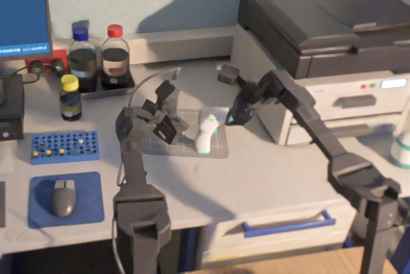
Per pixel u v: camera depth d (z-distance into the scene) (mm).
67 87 1393
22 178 1251
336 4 1376
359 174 920
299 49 1181
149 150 1339
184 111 1494
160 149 1343
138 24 1681
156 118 1145
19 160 1309
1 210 1140
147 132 1125
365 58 1221
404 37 1230
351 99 1267
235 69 1183
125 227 792
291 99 1059
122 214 827
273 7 1343
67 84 1387
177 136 1120
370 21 1279
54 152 1304
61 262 2028
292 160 1310
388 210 863
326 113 1302
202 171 1273
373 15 1308
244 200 1187
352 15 1313
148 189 884
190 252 1307
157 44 1675
